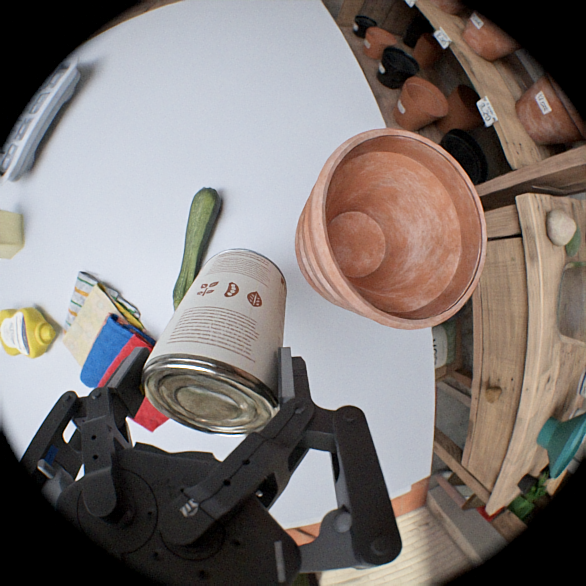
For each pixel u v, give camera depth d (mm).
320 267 140
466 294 135
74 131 260
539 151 270
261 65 302
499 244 325
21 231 248
